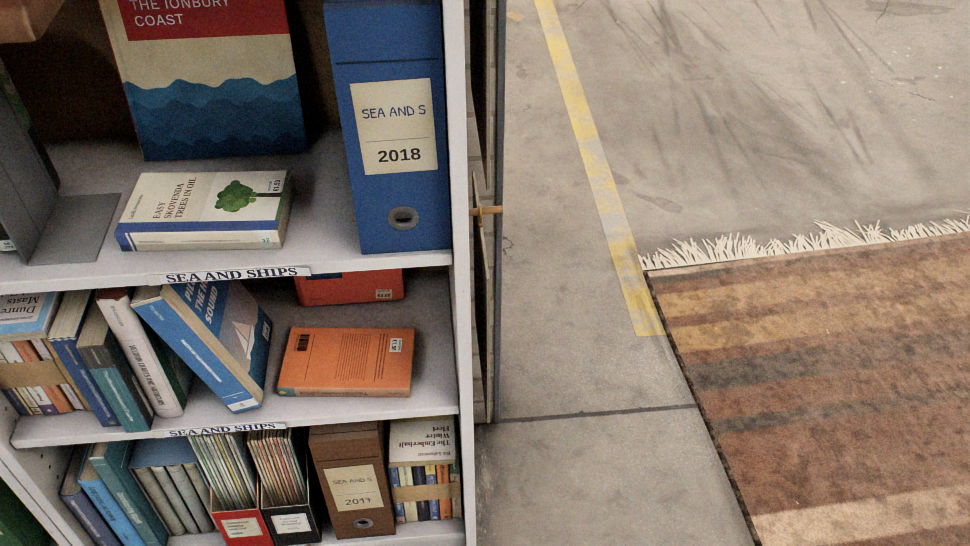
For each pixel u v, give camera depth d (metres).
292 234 0.885
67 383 1.016
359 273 1.172
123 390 0.975
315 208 0.918
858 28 2.806
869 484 1.500
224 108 0.950
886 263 1.935
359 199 0.806
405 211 0.822
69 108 0.992
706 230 2.030
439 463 1.193
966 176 2.189
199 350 0.960
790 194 2.135
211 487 1.226
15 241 0.826
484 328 1.019
